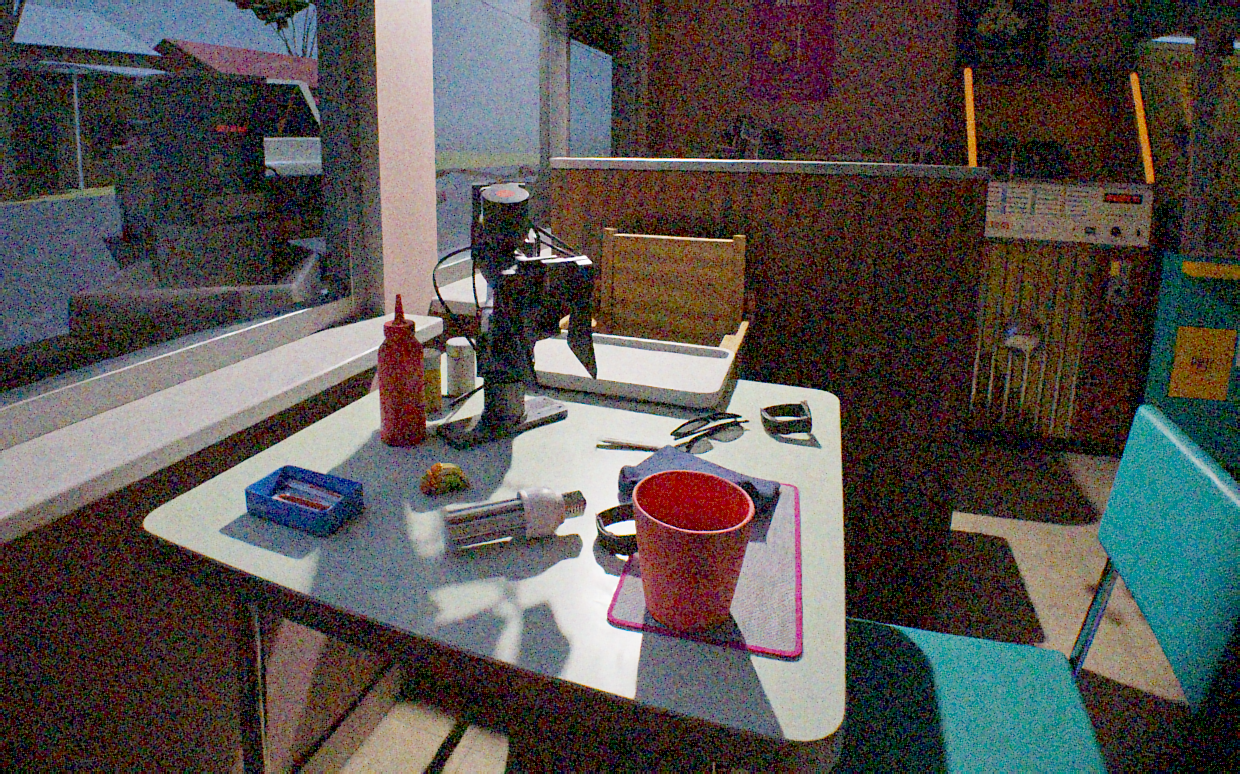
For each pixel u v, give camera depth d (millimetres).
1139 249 2365
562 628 569
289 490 775
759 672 515
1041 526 2076
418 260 1456
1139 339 2409
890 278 1516
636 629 568
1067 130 2869
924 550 1567
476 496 787
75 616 756
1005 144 2662
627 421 1004
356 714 1297
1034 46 2907
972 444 2713
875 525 1603
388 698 1404
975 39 2997
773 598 601
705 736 471
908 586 1592
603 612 589
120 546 820
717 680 508
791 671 515
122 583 822
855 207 1523
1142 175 2427
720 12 3409
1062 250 2481
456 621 575
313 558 658
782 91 3351
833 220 1545
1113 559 769
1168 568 639
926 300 1494
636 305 1634
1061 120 2873
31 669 695
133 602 837
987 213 2564
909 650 903
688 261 1572
